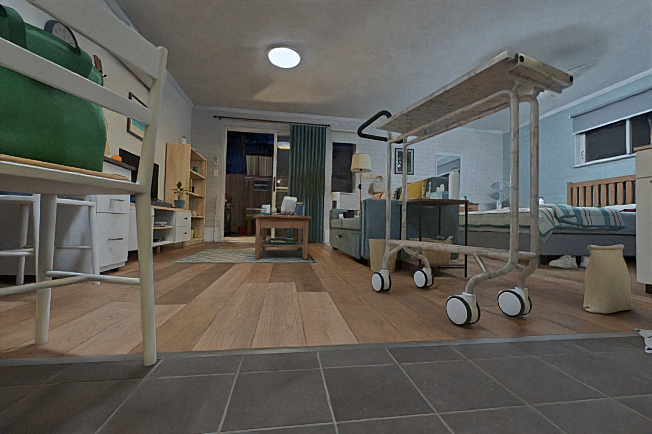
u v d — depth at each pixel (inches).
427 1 98.18
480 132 225.75
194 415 20.09
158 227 112.05
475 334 36.57
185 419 19.66
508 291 44.46
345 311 44.94
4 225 61.33
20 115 21.16
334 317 41.93
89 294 51.42
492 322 41.37
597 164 159.20
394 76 148.01
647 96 137.40
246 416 20.12
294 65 135.40
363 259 113.45
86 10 20.92
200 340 32.73
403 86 158.39
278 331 36.03
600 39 115.58
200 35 119.00
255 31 115.70
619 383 25.64
